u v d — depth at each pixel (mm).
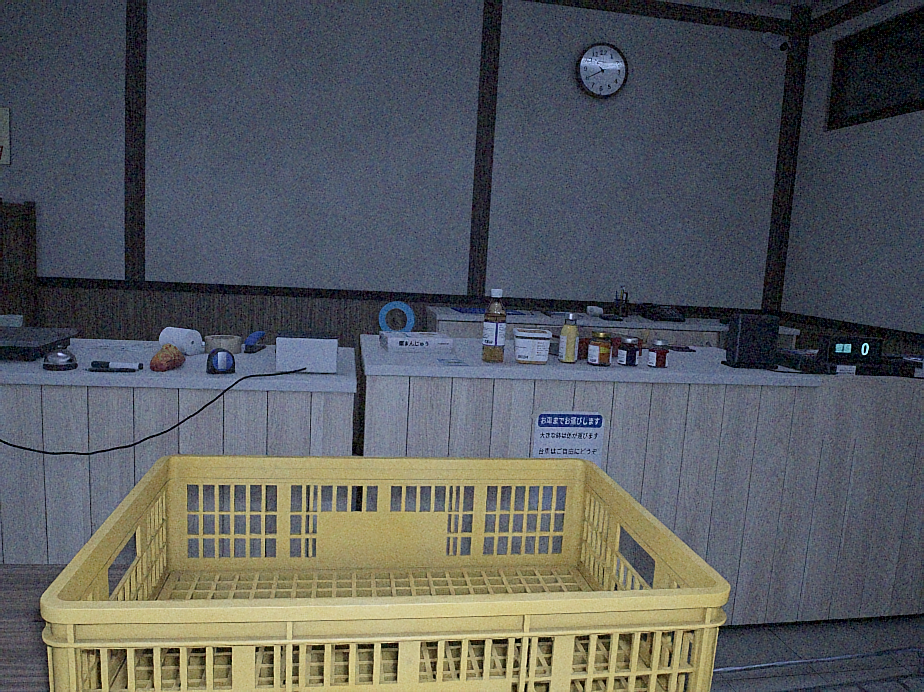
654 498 2122
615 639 548
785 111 4095
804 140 4051
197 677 645
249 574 836
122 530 642
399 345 2147
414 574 869
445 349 2195
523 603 524
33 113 3459
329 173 3737
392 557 876
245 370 1987
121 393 1828
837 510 2236
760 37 4008
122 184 3578
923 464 2266
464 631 525
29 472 1818
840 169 3740
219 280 3726
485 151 3849
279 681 509
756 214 4164
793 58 4055
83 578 542
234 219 3693
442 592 833
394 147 3772
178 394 1854
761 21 3990
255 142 3654
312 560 860
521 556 905
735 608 2227
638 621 549
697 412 2103
